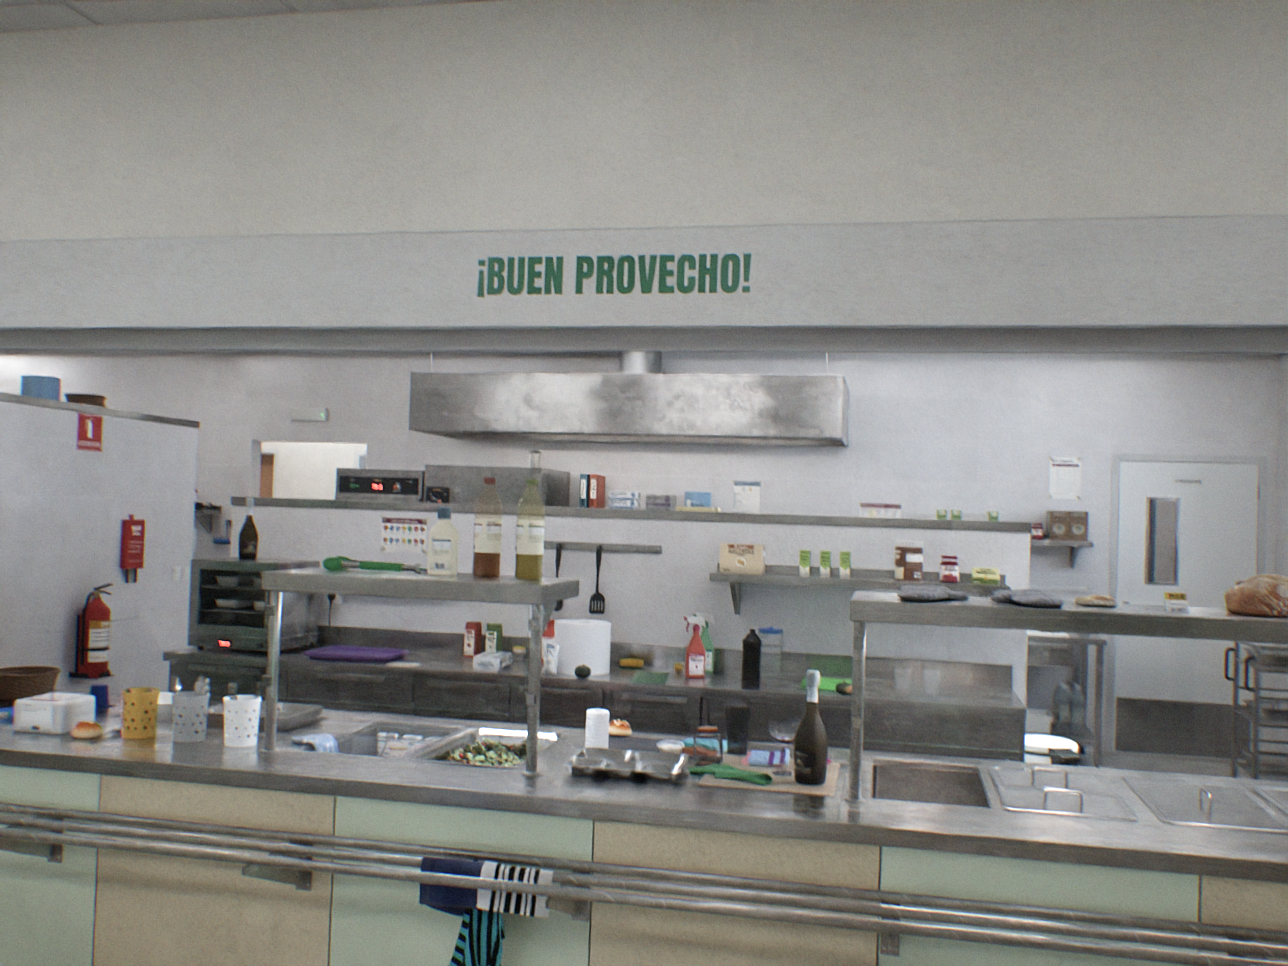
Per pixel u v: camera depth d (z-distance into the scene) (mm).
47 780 3181
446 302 2958
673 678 5028
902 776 3446
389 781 2972
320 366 9541
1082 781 3240
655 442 8791
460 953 2745
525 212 2939
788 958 2741
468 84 2982
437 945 2927
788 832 2734
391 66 3030
